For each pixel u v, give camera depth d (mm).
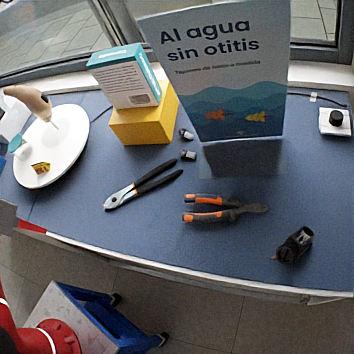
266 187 617
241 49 390
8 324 440
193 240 607
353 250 493
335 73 688
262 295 957
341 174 576
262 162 646
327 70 700
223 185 650
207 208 634
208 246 591
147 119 680
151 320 1102
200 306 1080
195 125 633
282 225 566
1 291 493
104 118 878
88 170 791
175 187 683
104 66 589
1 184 894
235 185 641
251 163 656
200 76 461
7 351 400
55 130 845
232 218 585
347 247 500
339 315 892
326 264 499
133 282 1207
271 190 610
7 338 414
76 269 1315
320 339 871
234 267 554
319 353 842
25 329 581
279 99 513
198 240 604
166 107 712
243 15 325
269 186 616
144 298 1158
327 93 688
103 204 720
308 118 669
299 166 617
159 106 690
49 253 1404
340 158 594
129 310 1148
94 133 858
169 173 707
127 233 660
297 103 699
